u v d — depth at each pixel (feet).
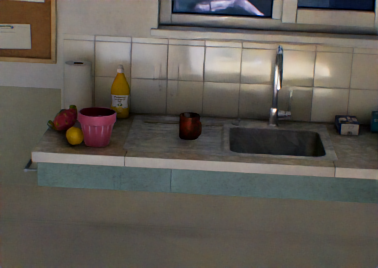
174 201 1.339
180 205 1.325
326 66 12.676
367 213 1.325
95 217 1.266
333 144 11.881
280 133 12.477
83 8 12.595
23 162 13.260
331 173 10.990
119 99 12.575
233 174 11.175
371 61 12.633
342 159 11.278
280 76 11.752
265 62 12.693
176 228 1.240
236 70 12.740
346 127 12.302
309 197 11.222
